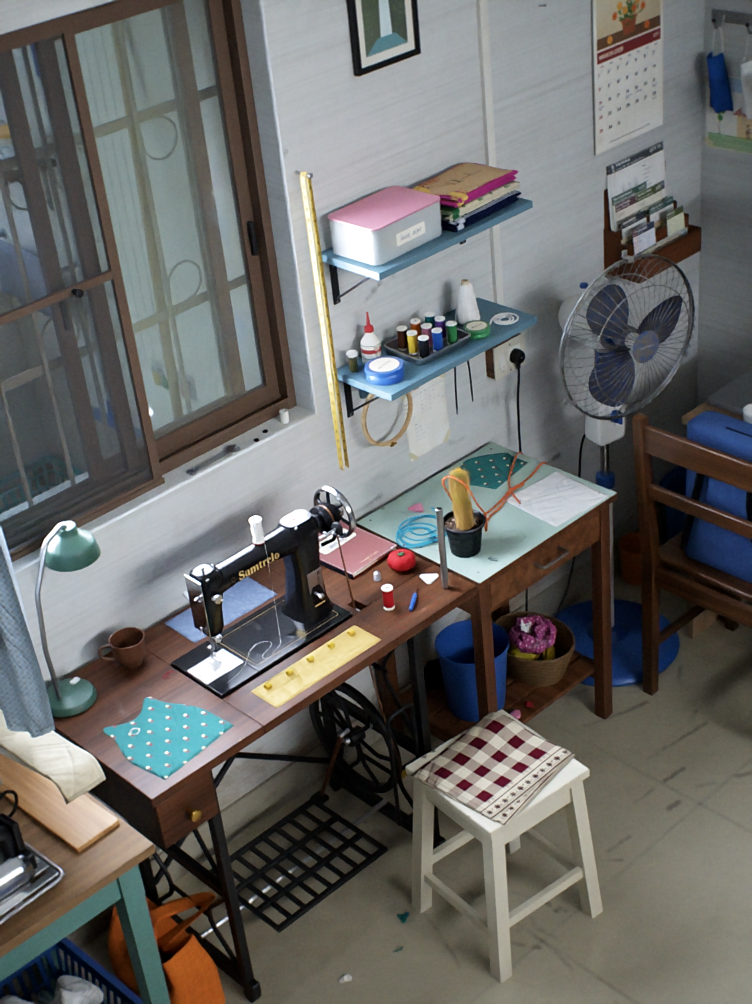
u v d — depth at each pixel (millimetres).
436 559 3657
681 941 3526
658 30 4010
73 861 2833
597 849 3795
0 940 2686
